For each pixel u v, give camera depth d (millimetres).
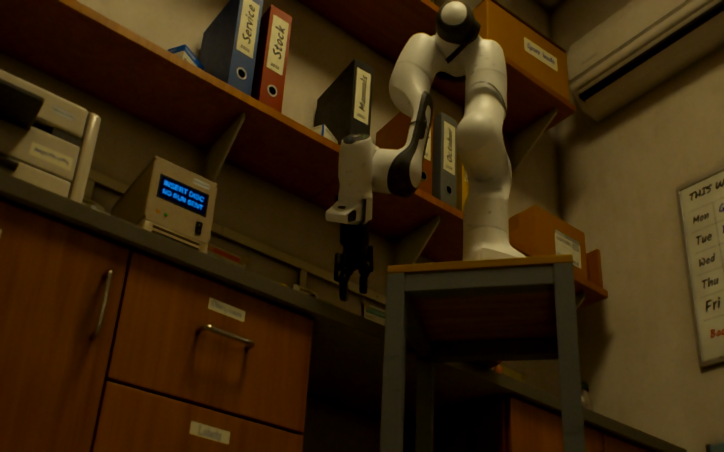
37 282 1409
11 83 1473
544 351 1812
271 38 2251
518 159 3256
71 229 1478
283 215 2429
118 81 2061
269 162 2333
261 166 2355
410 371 2047
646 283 2949
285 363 1696
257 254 2322
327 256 2495
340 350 1953
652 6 3053
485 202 1770
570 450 1368
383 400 1492
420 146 1881
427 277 1577
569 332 1454
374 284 2590
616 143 3273
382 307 2583
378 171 1863
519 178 3305
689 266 2801
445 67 2044
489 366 2087
